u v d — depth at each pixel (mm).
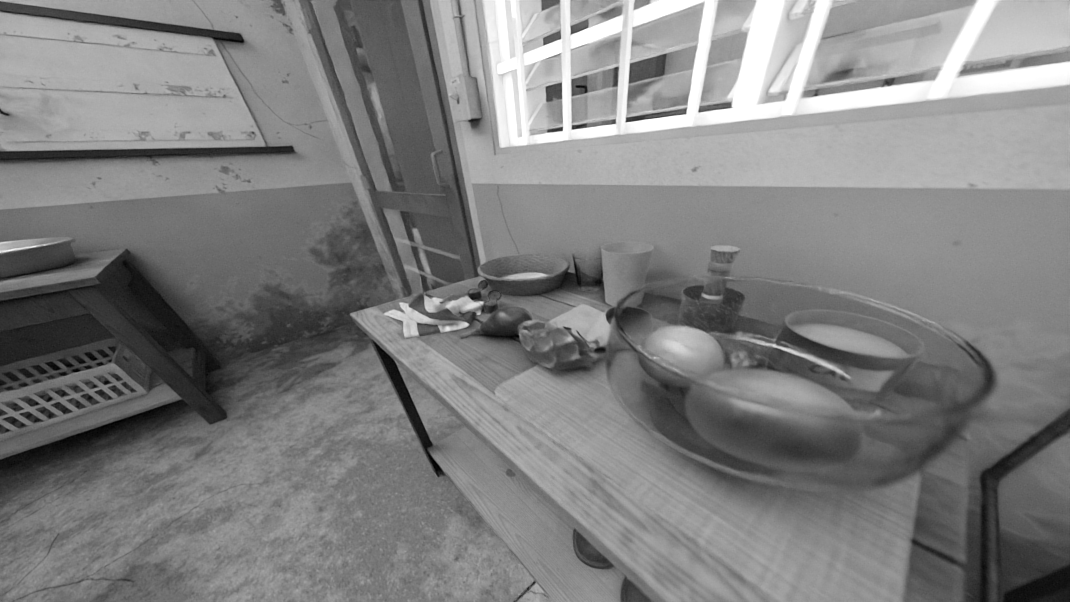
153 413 1413
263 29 1390
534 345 414
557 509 296
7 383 1337
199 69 1314
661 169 581
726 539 249
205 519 958
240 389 1539
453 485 1015
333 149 1709
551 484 301
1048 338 364
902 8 1585
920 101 355
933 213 381
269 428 1290
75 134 1192
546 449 338
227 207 1542
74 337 1402
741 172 497
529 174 817
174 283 1532
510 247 1020
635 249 640
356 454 1147
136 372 1304
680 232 608
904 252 413
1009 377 398
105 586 812
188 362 1476
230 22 1327
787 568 230
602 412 380
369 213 1849
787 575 226
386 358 778
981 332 397
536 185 818
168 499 1025
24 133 1128
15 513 1010
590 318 590
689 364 309
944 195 370
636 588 609
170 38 1240
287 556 852
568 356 420
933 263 399
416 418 916
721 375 260
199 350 1614
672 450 326
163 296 1526
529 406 396
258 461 1143
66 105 1159
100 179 1280
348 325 2114
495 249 1086
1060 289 344
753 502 274
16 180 1165
